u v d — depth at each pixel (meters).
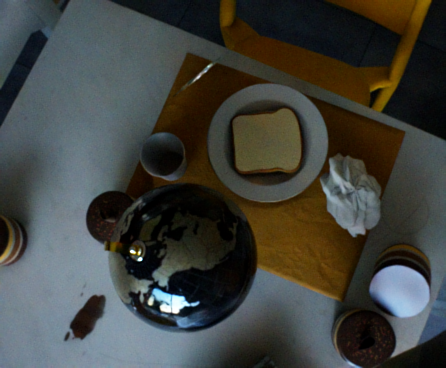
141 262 0.624
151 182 0.894
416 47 1.672
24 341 0.865
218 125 0.883
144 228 0.635
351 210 0.816
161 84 0.923
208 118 0.905
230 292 0.644
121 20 0.952
